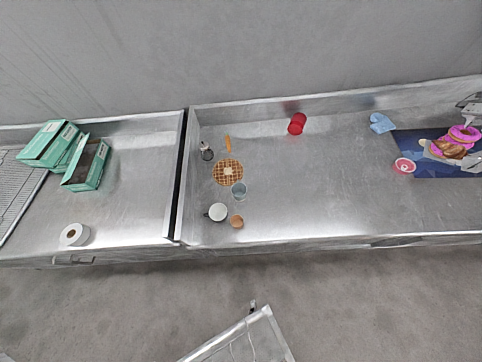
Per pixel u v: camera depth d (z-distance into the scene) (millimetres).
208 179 1083
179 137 1075
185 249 1153
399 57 978
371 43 912
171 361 1402
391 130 1146
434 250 1617
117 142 1307
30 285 1744
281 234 900
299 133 1158
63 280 1738
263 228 921
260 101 1142
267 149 1154
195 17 789
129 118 1206
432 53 974
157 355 1425
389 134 1135
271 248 1315
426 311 1431
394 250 1636
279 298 1530
